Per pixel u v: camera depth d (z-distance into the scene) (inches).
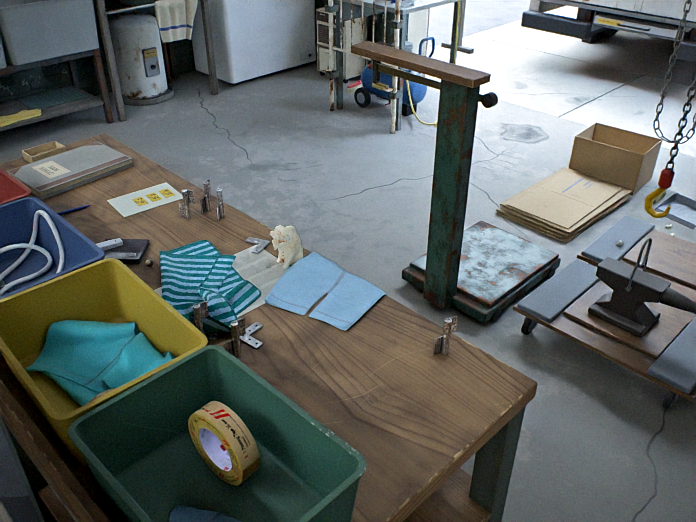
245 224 67.89
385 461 42.43
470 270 113.90
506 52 239.64
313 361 50.41
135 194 73.30
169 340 48.50
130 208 70.58
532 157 162.72
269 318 54.83
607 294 103.24
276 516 38.80
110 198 72.62
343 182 150.98
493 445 50.90
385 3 160.09
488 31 264.62
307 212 139.11
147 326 50.99
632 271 97.58
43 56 160.80
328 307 55.82
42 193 72.14
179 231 66.68
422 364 50.15
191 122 181.76
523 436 87.79
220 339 52.56
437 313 110.10
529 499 79.53
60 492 40.80
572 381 96.57
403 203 142.54
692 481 81.78
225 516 38.27
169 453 42.70
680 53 190.63
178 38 181.89
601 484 81.37
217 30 198.93
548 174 154.69
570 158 152.06
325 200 143.63
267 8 202.58
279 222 135.54
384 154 164.07
